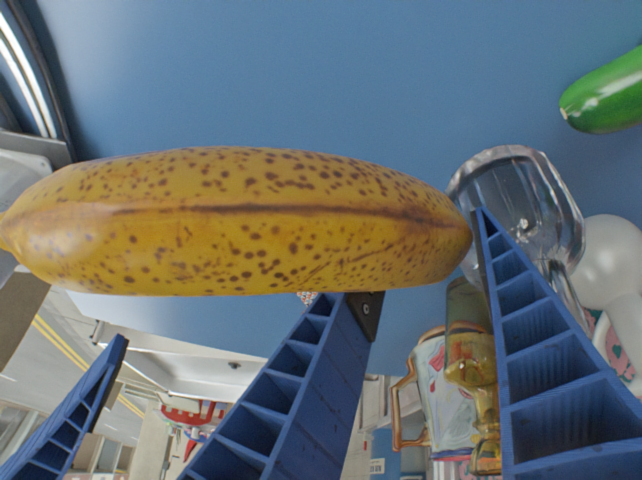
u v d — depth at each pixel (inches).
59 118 10.66
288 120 11.14
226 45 9.11
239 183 2.24
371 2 7.95
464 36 8.38
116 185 2.07
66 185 2.08
